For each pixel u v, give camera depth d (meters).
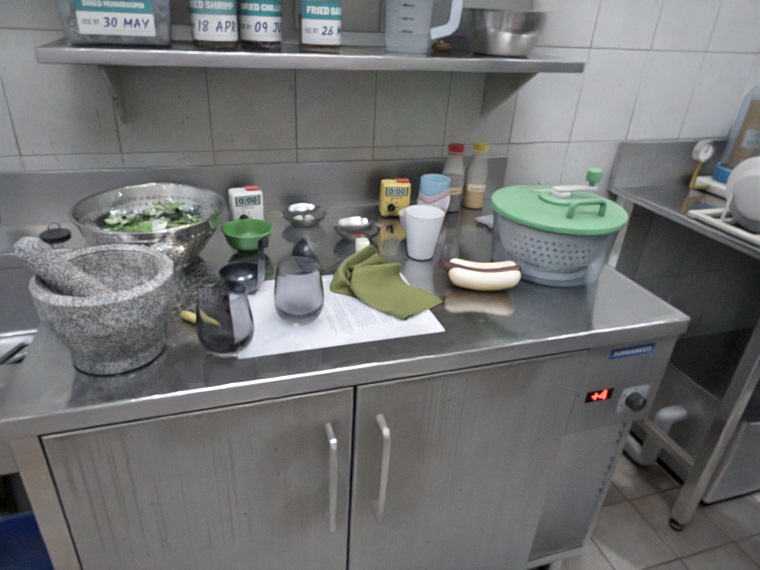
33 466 0.726
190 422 0.739
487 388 0.887
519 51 1.135
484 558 1.128
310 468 0.851
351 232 1.223
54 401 0.680
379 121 1.334
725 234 1.286
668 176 1.666
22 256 0.656
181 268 1.027
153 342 0.754
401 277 1.013
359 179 1.368
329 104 1.278
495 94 1.322
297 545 0.928
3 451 0.704
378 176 1.380
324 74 1.243
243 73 1.191
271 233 1.101
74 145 1.157
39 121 1.117
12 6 1.017
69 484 0.727
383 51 1.109
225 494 0.822
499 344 0.845
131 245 0.794
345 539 0.960
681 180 1.689
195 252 1.006
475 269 0.998
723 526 1.564
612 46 1.430
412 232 1.081
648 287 1.911
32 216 1.179
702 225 1.338
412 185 1.421
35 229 1.162
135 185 1.108
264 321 0.872
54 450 0.696
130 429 0.715
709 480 1.450
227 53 0.921
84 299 0.651
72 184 1.173
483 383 0.879
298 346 0.813
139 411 0.698
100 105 1.137
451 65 1.047
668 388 1.688
